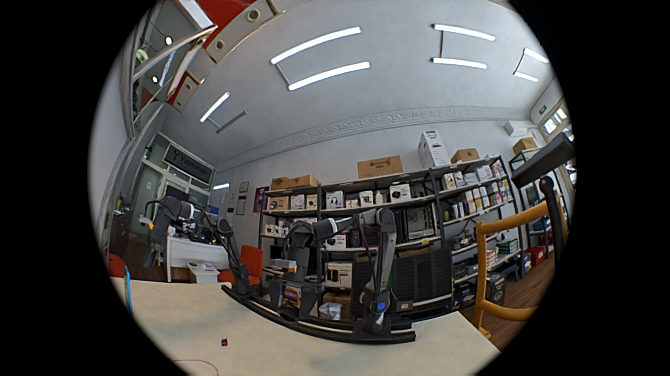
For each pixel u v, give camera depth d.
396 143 2.109
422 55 1.134
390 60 1.326
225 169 3.661
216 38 0.517
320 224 0.362
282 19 0.826
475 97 1.396
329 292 1.344
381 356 0.136
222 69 1.208
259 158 3.109
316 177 2.356
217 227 0.417
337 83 1.742
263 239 2.217
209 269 1.119
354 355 0.158
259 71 1.426
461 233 1.161
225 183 3.365
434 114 1.974
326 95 1.939
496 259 0.611
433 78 1.407
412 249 1.311
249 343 0.151
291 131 2.666
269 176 2.756
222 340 0.111
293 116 2.309
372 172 1.660
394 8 0.664
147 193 1.644
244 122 2.289
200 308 0.198
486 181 0.999
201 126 2.104
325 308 0.856
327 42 1.168
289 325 0.290
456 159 1.430
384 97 1.919
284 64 1.403
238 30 0.540
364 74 1.583
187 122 1.865
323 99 2.009
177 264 0.882
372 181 1.594
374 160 1.711
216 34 0.485
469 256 1.033
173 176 2.231
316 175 2.372
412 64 1.304
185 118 1.749
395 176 1.504
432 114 1.986
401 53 1.196
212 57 0.662
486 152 1.397
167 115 1.451
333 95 1.941
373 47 1.194
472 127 1.649
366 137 2.344
